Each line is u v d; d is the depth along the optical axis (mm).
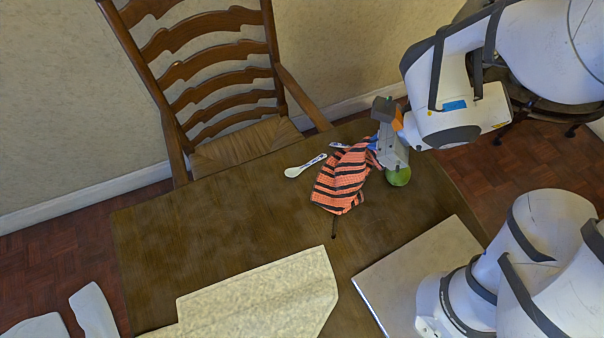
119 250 789
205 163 1247
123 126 1317
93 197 1600
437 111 507
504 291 419
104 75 1096
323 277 759
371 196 859
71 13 901
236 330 702
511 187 1709
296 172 886
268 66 1356
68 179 1448
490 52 388
